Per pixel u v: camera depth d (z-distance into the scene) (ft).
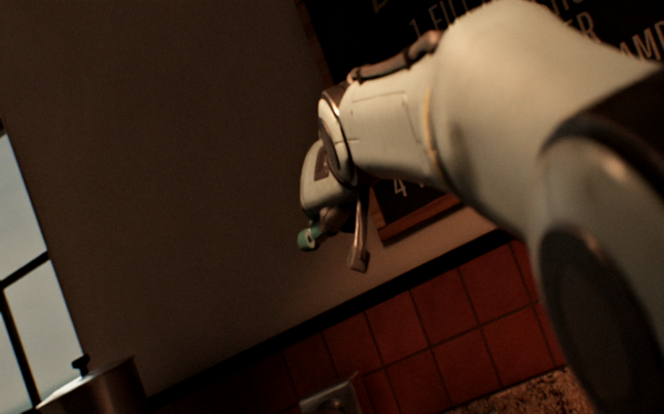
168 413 5.349
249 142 4.865
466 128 1.053
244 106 4.850
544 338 4.173
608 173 0.638
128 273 5.406
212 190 5.025
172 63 5.046
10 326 6.615
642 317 0.621
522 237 1.018
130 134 5.259
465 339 4.365
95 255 5.516
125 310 5.456
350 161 2.029
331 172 2.373
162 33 5.053
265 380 4.974
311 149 2.691
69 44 5.397
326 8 4.484
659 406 0.643
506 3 1.113
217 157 4.980
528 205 0.811
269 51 4.730
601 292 0.672
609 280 0.651
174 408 5.321
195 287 5.172
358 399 4.409
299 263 4.810
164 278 5.275
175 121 5.088
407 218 4.390
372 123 1.648
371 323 4.605
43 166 5.632
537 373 4.212
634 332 0.640
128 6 5.145
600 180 0.645
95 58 5.313
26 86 5.613
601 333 0.699
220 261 5.062
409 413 4.566
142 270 5.349
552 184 0.723
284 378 4.911
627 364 0.671
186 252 5.171
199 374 5.157
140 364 5.453
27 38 5.556
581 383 0.792
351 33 4.435
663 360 0.619
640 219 0.606
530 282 4.171
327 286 4.744
